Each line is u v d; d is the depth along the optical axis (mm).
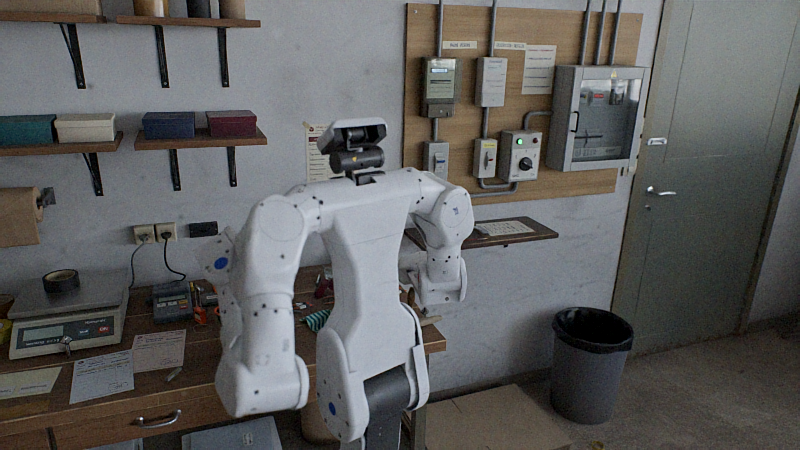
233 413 885
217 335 1709
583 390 2567
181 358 1583
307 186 1055
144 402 1427
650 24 2471
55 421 1359
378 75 2102
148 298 1885
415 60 2117
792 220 3286
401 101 2169
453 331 2636
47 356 1579
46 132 1608
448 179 2337
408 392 1242
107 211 1915
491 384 2831
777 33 2765
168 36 1809
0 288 1872
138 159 1896
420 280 1445
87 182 1863
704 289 3206
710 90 2729
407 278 1815
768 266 3347
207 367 1547
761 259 3281
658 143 2716
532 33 2257
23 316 1602
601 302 2932
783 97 2928
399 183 1159
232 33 1874
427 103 2146
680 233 2982
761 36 2734
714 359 3203
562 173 2542
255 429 2188
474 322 2664
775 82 2871
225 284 1083
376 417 1200
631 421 2666
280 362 915
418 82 2150
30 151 1559
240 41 1891
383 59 2089
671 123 2705
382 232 1140
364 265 1126
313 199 1037
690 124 2754
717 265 3178
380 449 1274
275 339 909
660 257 2987
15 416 1333
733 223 3110
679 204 2908
